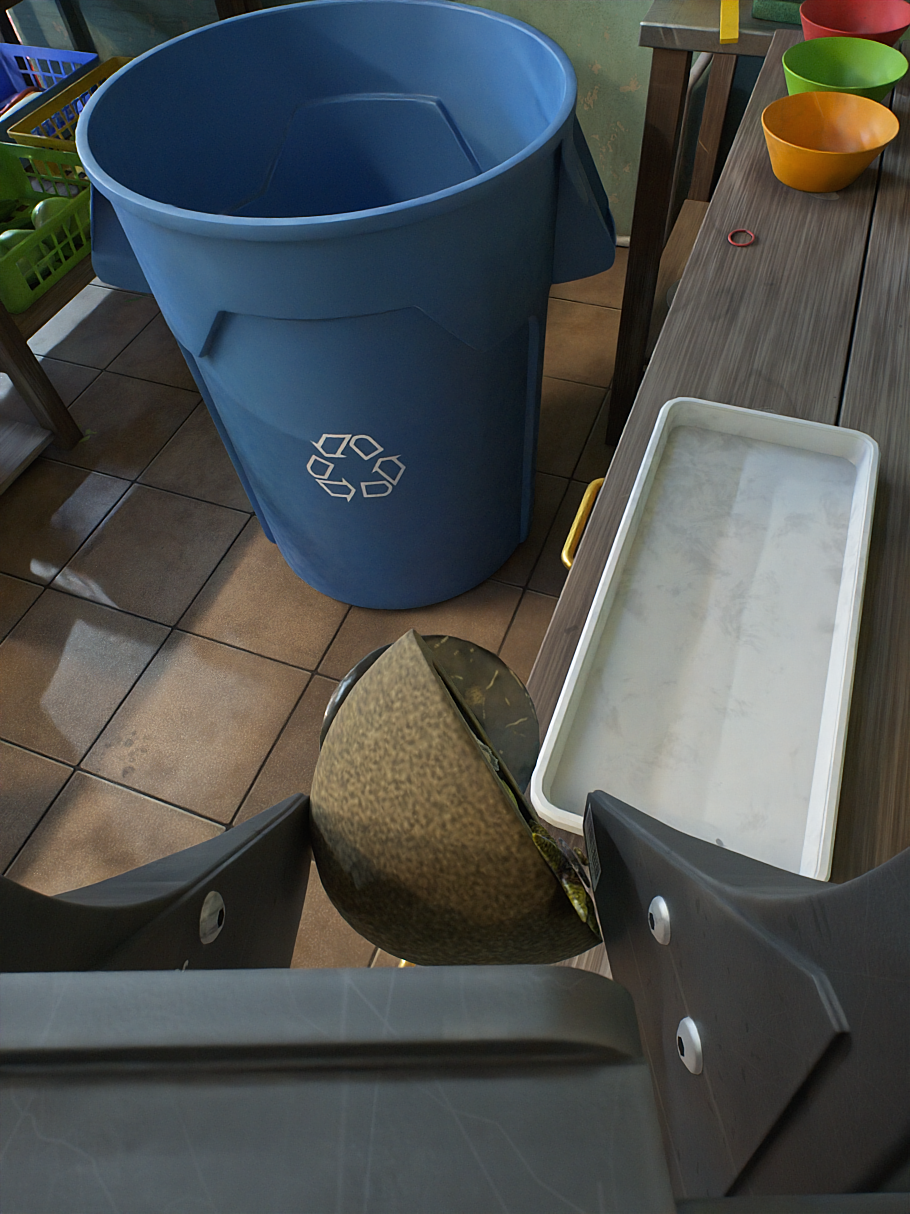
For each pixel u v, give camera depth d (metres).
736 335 0.641
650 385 0.612
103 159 0.993
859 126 0.769
